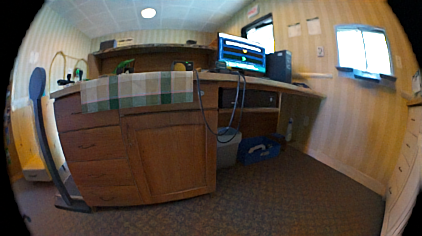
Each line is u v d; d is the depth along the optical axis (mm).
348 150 878
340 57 817
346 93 851
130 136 504
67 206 379
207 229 586
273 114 1732
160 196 642
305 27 1070
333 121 1046
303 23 1069
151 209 673
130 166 536
